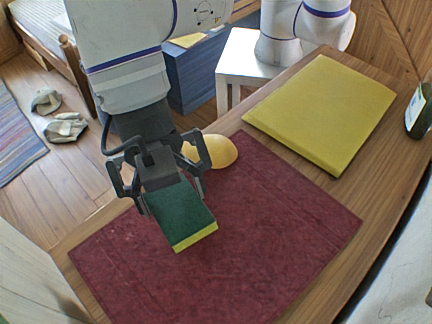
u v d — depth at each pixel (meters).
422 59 1.453
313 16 0.870
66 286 0.602
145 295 0.448
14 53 2.700
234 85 1.567
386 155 0.602
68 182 1.696
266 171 0.586
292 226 0.512
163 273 0.471
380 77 0.771
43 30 1.945
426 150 0.604
